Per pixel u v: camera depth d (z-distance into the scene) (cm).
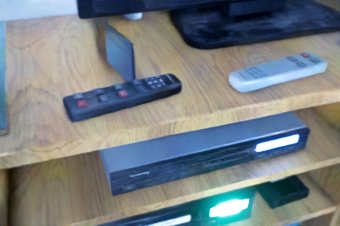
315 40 73.8
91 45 70.5
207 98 56.1
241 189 76.0
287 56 67.9
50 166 70.5
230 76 58.5
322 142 77.4
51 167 70.3
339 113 79.0
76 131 49.2
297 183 87.1
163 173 64.6
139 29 77.1
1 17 81.2
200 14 79.1
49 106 53.8
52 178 68.0
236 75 58.1
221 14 79.3
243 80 56.9
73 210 62.1
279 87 59.0
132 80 56.0
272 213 82.9
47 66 63.6
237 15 78.9
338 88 59.1
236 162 69.7
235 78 57.6
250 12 79.2
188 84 59.3
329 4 91.2
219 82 60.0
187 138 69.2
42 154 47.4
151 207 63.8
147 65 64.3
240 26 74.0
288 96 56.8
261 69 59.8
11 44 70.4
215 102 55.2
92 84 58.9
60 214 61.3
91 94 53.1
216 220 77.1
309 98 57.8
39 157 47.5
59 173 69.0
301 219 83.1
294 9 82.3
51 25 78.2
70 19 81.0
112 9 66.9
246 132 70.9
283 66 60.8
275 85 59.5
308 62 62.0
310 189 88.9
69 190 65.7
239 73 58.7
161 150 66.4
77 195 64.7
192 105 54.5
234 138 69.4
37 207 62.5
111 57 62.4
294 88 58.8
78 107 50.4
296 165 71.6
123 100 52.4
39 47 69.5
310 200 86.1
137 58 66.4
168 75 57.9
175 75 58.1
